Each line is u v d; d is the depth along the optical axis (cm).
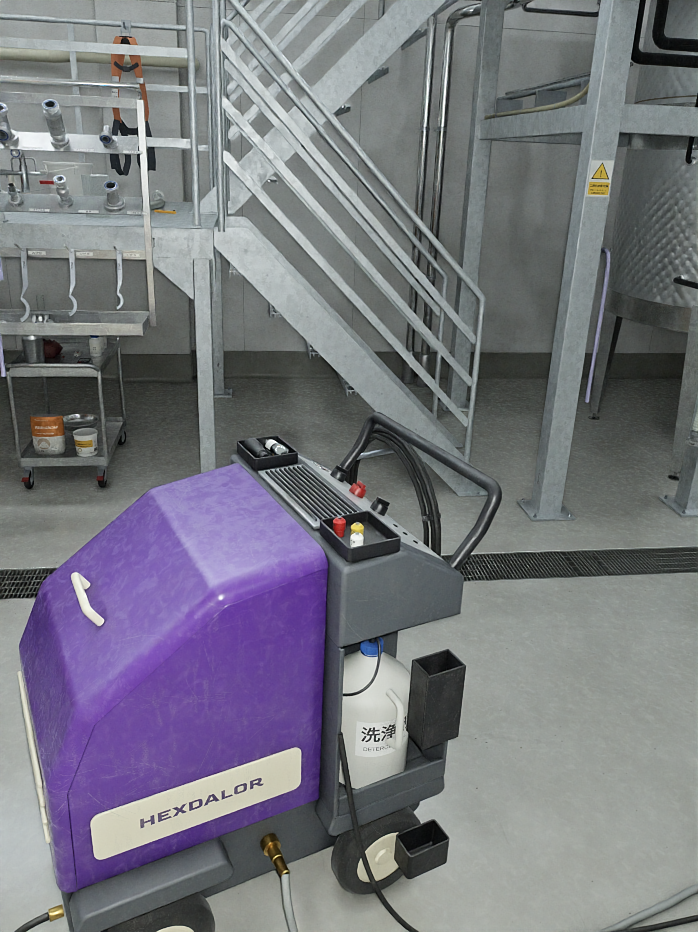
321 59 577.4
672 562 376.0
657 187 449.2
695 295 441.4
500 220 640.9
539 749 251.3
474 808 227.1
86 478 444.1
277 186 606.8
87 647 160.0
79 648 161.2
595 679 287.0
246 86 420.8
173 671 151.5
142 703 150.7
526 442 531.9
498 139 532.1
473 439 533.5
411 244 638.2
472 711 267.5
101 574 177.8
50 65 554.7
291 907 172.7
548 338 686.0
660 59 354.0
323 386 643.5
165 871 164.9
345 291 390.7
